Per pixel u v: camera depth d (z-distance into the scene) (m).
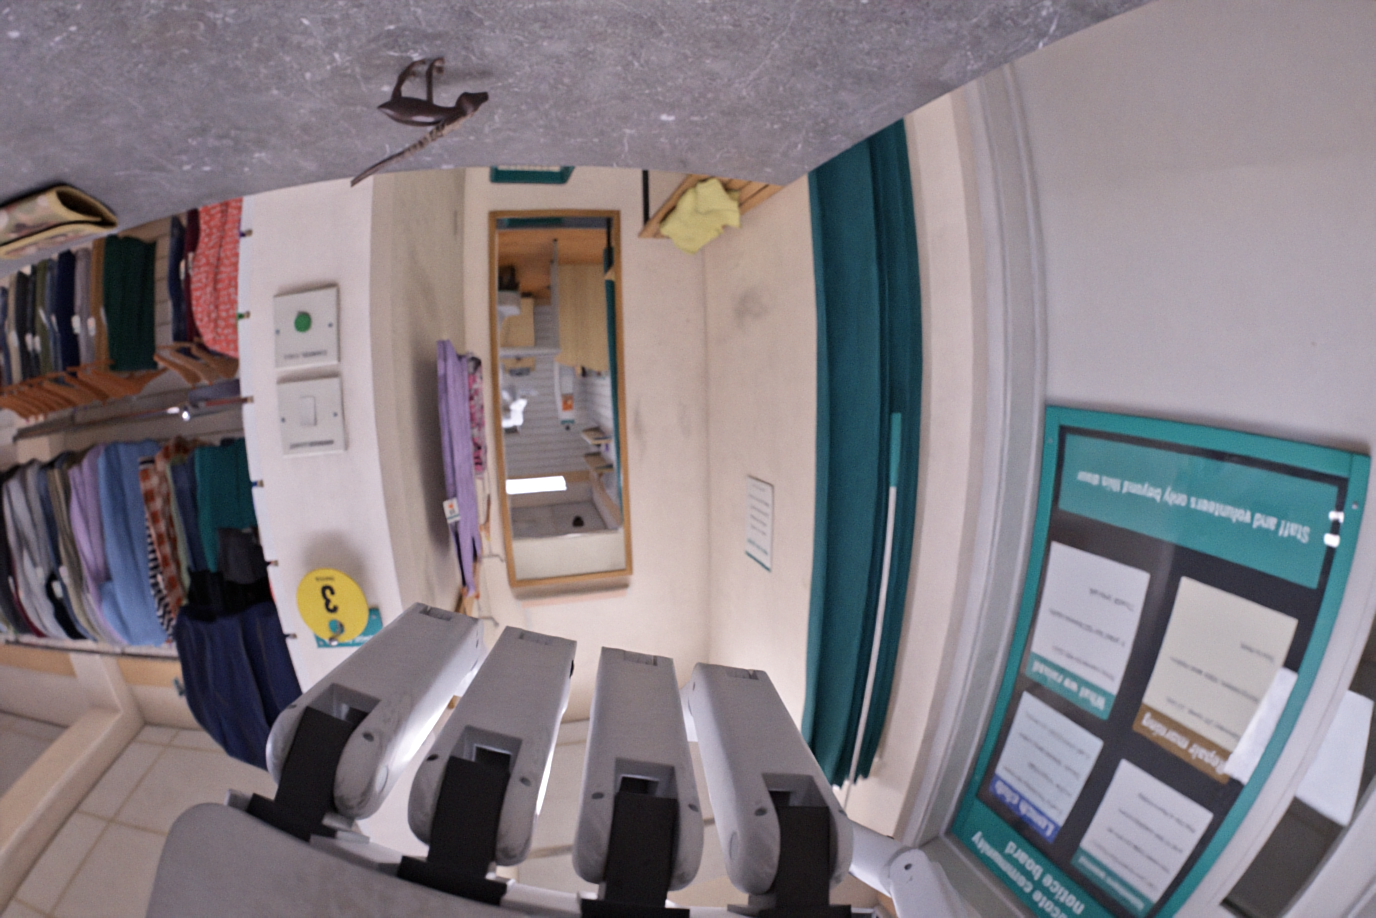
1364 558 0.193
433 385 1.176
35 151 0.108
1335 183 0.165
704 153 0.376
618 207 1.921
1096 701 0.603
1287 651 0.288
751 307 1.658
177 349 1.130
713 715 0.078
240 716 0.825
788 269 1.391
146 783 1.241
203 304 0.904
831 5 0.175
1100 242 0.568
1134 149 0.455
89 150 0.144
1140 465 0.548
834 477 0.988
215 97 0.168
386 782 0.050
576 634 2.187
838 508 0.989
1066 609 0.688
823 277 0.864
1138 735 0.509
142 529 1.227
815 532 1.013
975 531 0.792
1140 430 0.540
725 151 0.371
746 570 1.876
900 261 0.853
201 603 0.874
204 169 0.239
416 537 0.899
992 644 0.813
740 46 0.220
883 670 1.028
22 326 0.829
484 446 1.735
